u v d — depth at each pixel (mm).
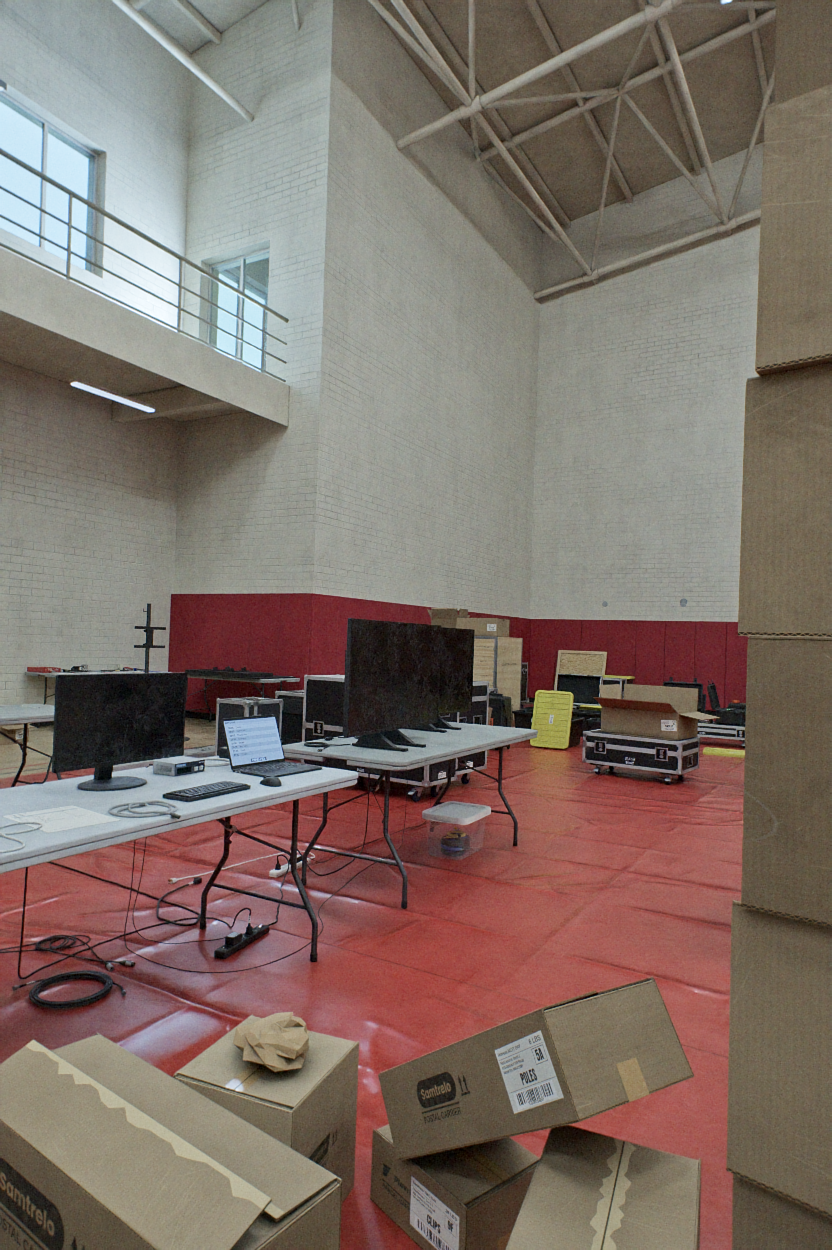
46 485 10405
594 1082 1301
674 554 16403
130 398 10133
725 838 5429
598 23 12590
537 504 17980
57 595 10581
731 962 770
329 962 3113
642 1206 1260
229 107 11996
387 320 12448
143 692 2850
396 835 5179
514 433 16986
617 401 17107
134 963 3022
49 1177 1187
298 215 11257
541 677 17752
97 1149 1191
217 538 11893
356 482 11802
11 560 10007
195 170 12333
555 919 3692
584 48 11016
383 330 12353
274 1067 1669
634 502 16857
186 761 3091
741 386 15837
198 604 11975
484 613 15742
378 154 12116
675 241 16171
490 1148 1761
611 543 17084
